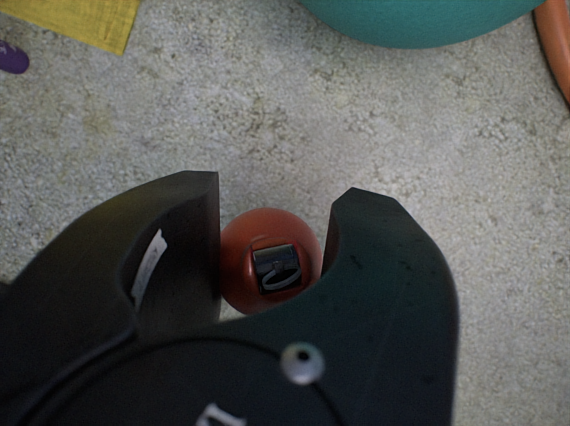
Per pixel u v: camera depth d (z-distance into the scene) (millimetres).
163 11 266
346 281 70
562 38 243
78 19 264
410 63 264
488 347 285
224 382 51
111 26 266
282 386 51
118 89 273
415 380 53
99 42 268
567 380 286
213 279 130
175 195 101
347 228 89
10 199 285
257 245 128
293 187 277
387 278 72
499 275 279
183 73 270
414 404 50
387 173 273
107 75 272
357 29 182
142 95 273
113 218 84
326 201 277
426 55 263
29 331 56
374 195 119
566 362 284
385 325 62
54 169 281
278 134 273
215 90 271
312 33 264
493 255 277
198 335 58
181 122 274
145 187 106
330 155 273
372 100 268
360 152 272
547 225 273
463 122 268
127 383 50
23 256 290
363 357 56
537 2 164
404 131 270
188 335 57
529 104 265
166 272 97
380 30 175
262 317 61
